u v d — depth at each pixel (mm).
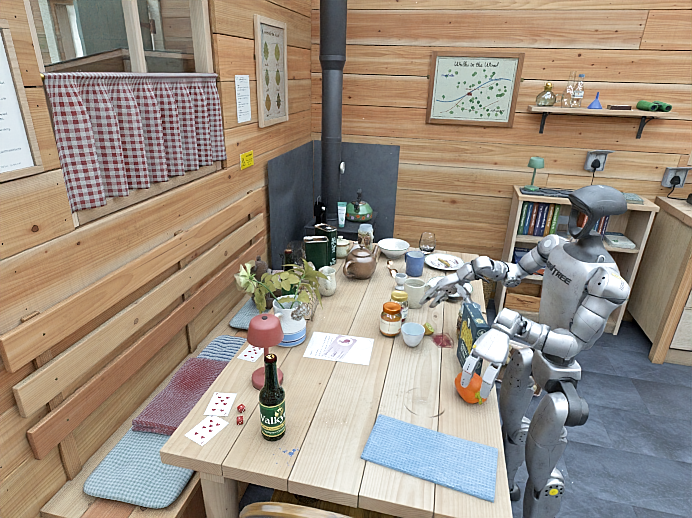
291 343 1429
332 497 962
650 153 2773
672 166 2773
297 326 1424
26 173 1047
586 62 2668
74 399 1244
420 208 3233
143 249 1519
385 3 2791
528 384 1542
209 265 1902
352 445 1067
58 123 1158
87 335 1281
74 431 1308
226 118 1977
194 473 1333
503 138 2931
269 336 1169
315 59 3011
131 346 1473
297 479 975
